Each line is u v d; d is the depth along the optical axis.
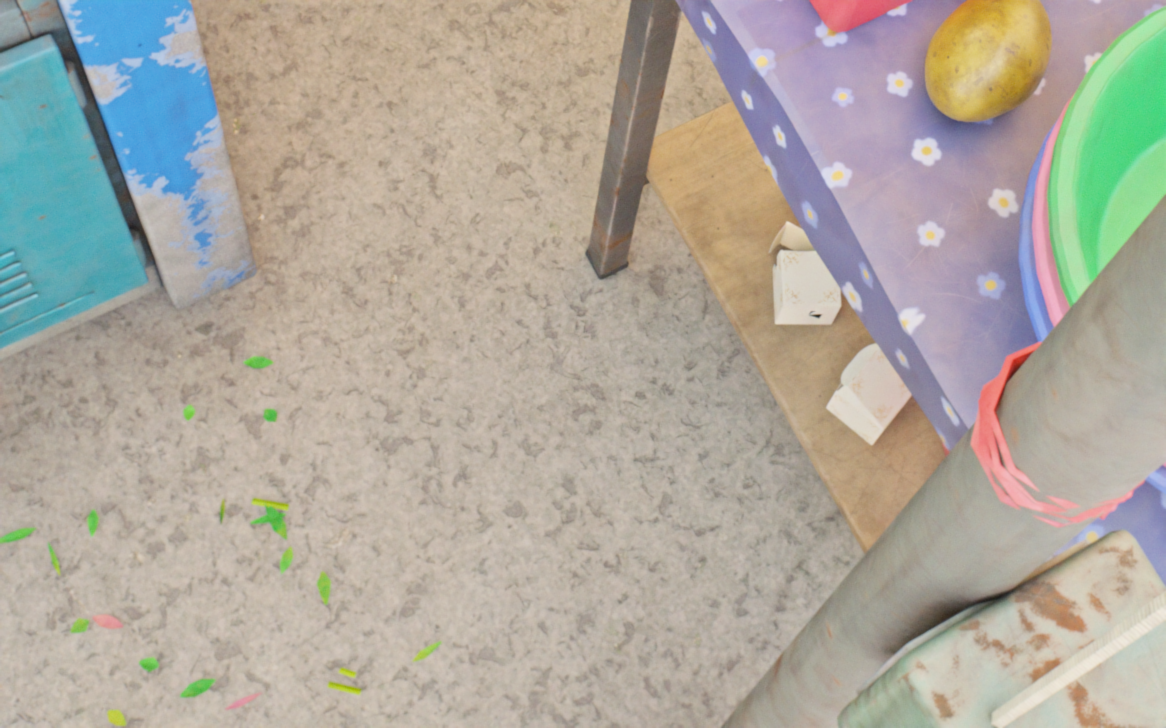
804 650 0.911
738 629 1.837
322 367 1.903
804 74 1.260
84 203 1.629
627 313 1.967
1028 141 1.257
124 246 1.738
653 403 1.927
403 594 1.814
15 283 1.677
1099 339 0.499
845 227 1.226
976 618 0.688
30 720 1.725
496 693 1.784
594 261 1.972
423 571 1.826
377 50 2.067
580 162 2.036
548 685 1.792
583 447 1.898
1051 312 1.079
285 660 1.774
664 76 1.599
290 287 1.936
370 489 1.855
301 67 2.047
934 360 1.182
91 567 1.791
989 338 1.192
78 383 1.867
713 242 1.756
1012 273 1.213
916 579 0.711
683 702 1.800
